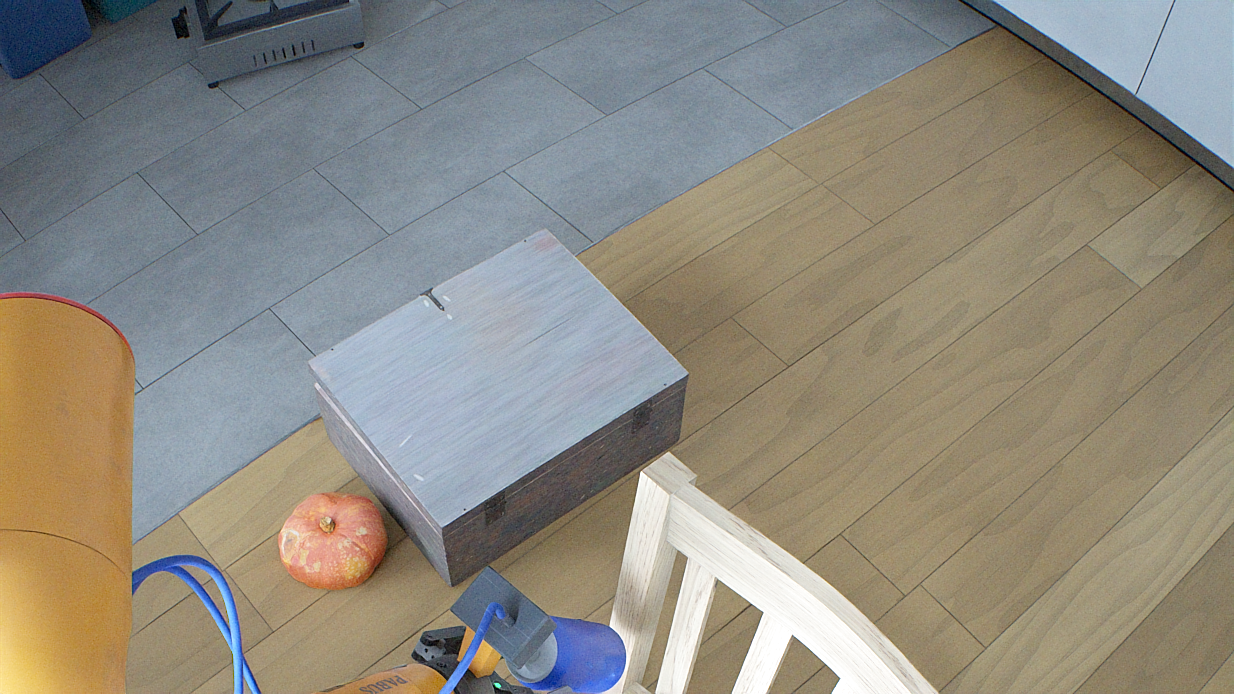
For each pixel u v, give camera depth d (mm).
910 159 2443
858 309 2252
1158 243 2354
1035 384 2178
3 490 478
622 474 2077
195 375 2203
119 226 2387
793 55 2598
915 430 2130
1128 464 2103
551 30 2640
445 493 1843
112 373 549
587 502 2068
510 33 2636
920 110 2518
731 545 984
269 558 2031
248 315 2263
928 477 2087
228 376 2200
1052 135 2496
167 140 2503
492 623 906
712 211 2364
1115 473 2094
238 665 817
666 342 2216
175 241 2359
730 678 1929
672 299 2261
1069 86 2582
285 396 2176
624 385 1926
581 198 2382
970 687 1917
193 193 2421
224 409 2167
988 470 2094
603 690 1116
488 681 940
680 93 2531
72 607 482
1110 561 2015
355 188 2408
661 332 2226
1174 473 2096
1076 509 2060
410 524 1977
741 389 2168
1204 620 1966
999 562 2014
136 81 2609
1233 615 1970
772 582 981
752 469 2094
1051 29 2489
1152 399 2169
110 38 2698
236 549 2040
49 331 523
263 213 2385
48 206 2428
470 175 2417
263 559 2031
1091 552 2023
